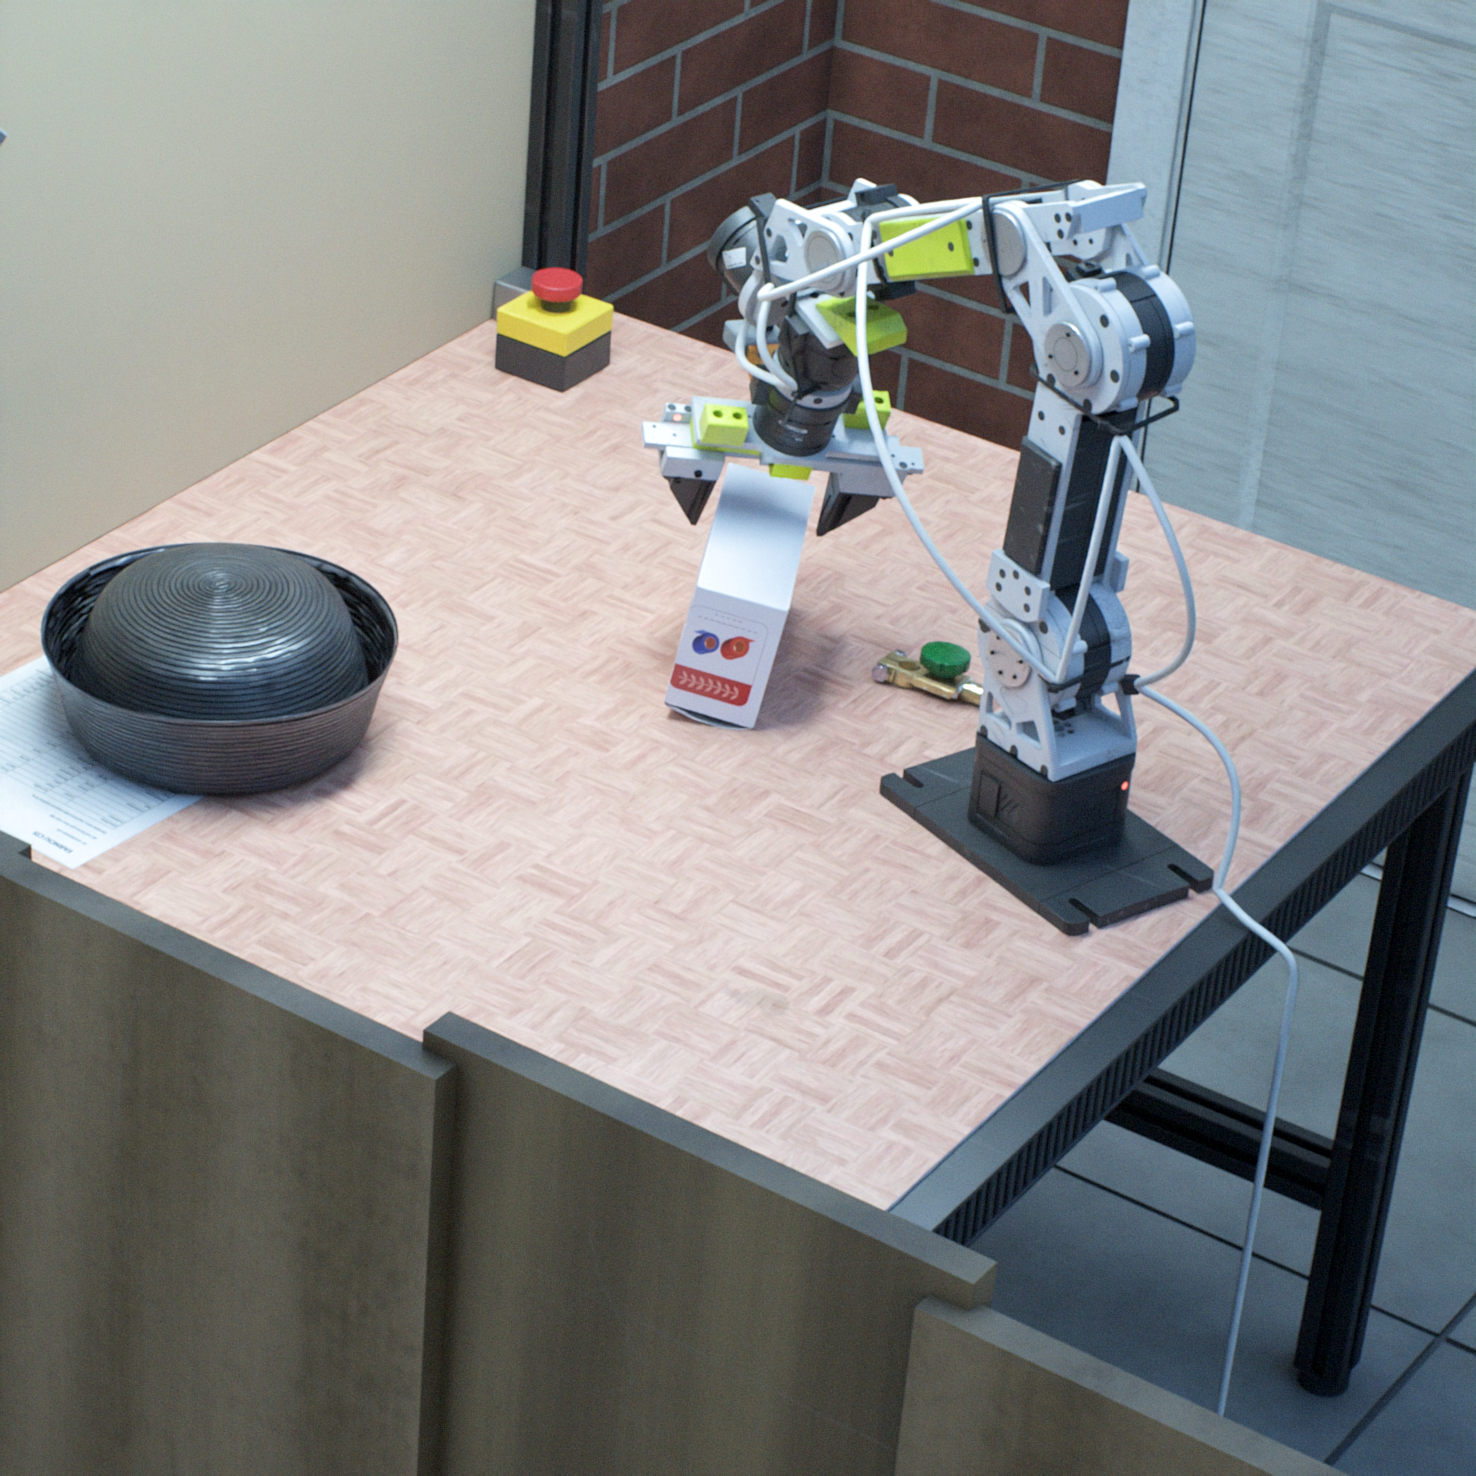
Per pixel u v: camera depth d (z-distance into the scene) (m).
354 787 2.935
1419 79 3.920
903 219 2.823
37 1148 0.867
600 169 3.984
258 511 3.265
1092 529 2.814
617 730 3.021
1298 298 4.087
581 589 3.191
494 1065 0.789
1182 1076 3.959
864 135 4.288
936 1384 0.749
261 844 2.867
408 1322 0.822
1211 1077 3.961
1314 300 4.077
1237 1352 3.617
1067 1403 0.733
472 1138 0.800
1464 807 3.305
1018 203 2.731
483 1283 0.815
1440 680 3.153
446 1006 2.719
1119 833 2.910
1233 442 4.181
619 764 2.982
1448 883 3.337
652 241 4.107
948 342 4.329
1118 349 2.689
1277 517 4.198
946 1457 0.755
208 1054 0.824
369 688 2.910
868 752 3.016
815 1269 0.762
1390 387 4.067
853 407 3.021
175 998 0.824
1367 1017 3.390
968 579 3.241
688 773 2.977
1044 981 2.784
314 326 3.359
